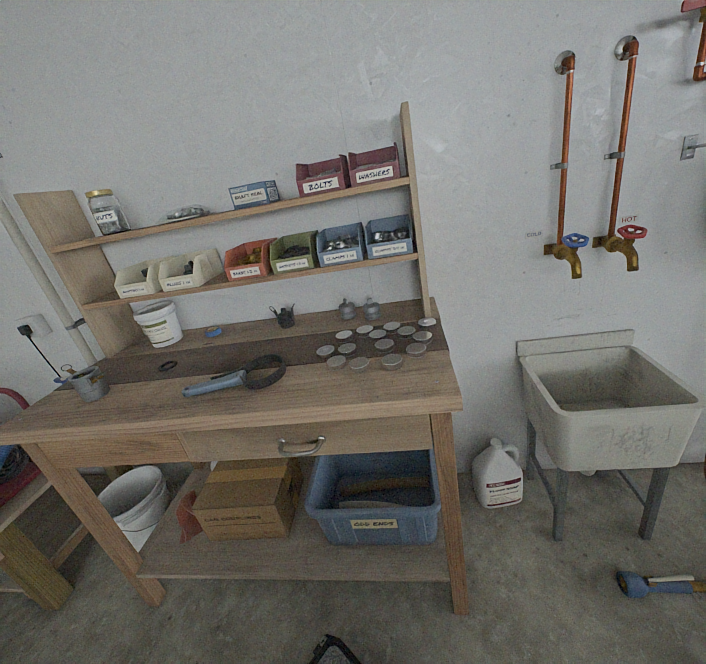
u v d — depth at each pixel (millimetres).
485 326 1137
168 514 1287
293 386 758
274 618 1073
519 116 874
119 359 1108
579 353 1117
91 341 1344
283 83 898
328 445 752
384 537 1006
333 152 957
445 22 810
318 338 969
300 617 1062
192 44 882
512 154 913
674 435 867
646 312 1059
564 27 791
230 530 1114
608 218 955
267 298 1179
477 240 1019
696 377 1135
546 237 995
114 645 1086
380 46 843
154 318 1095
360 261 902
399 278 1097
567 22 786
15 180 1092
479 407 1282
